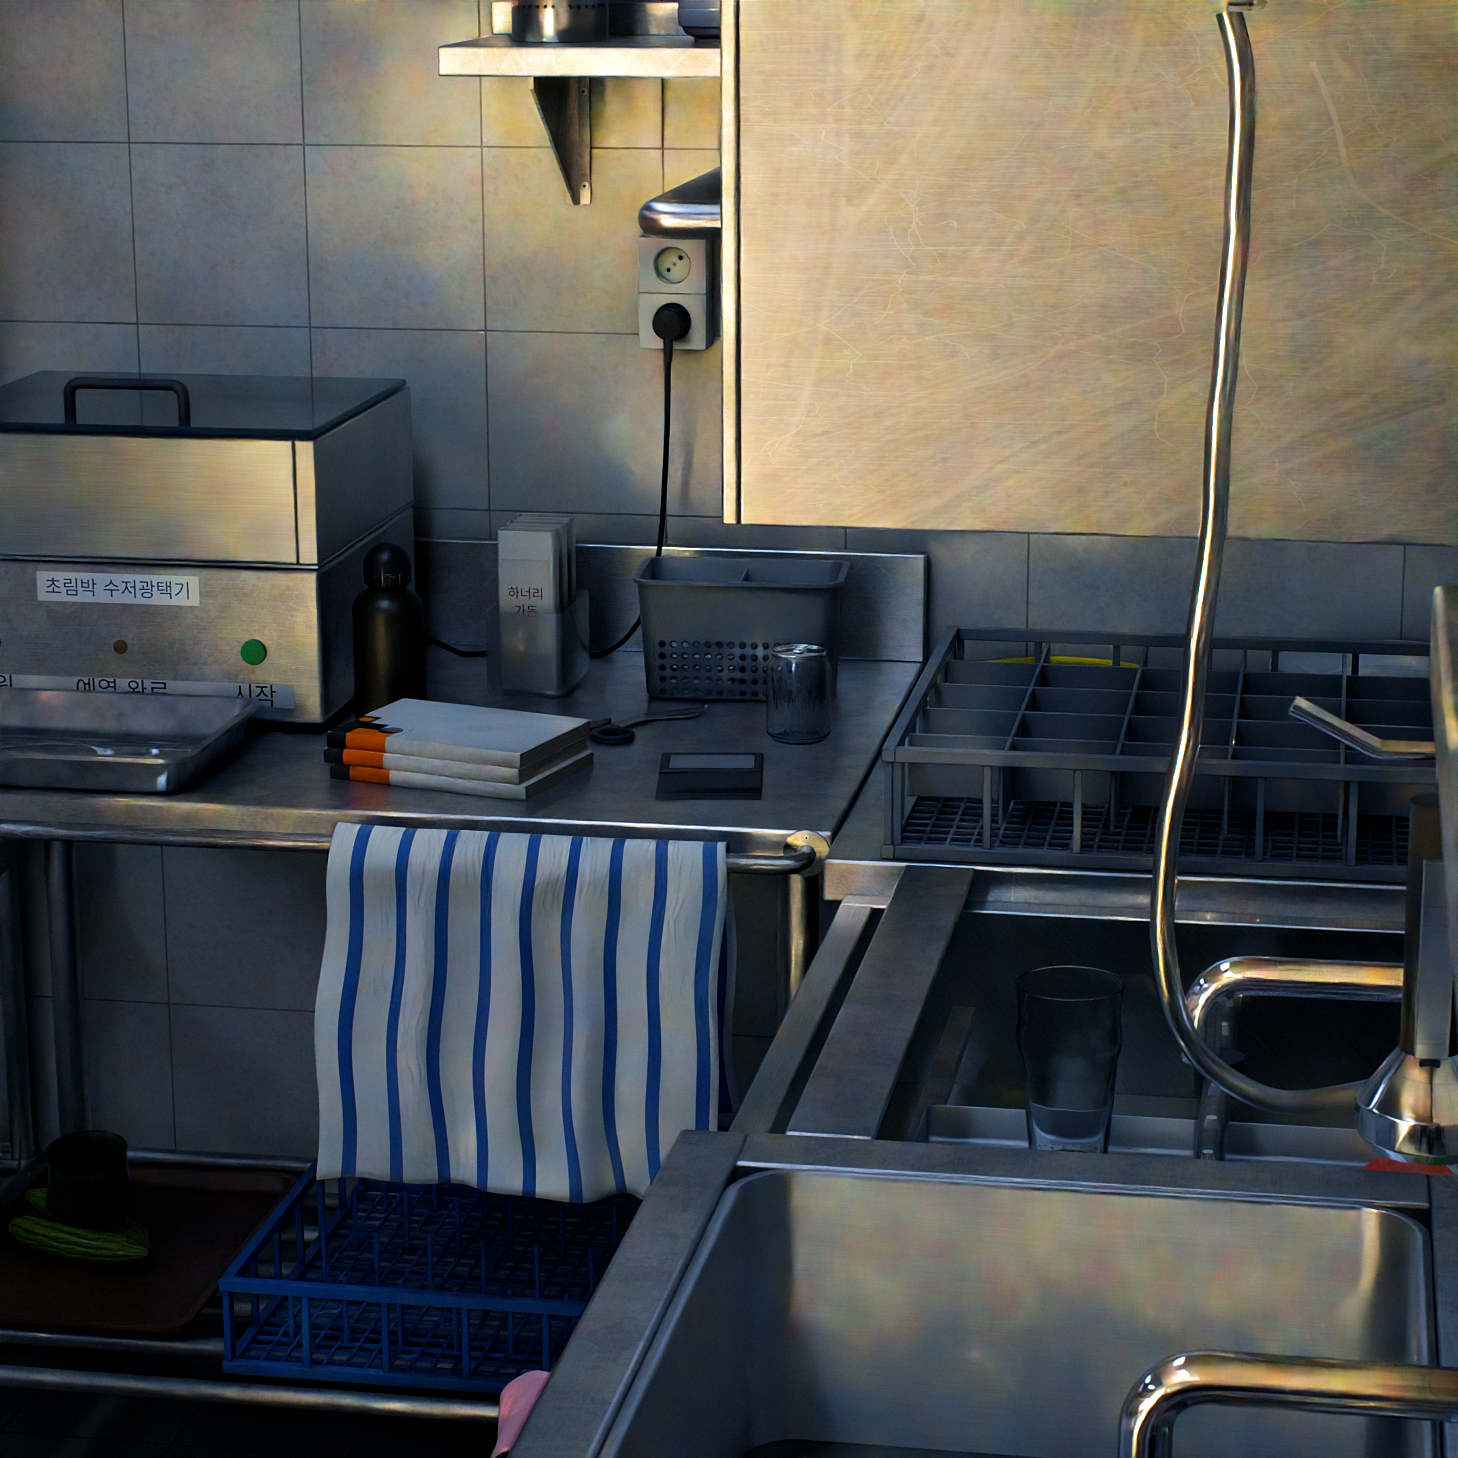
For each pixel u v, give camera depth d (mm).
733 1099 3170
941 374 2233
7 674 3490
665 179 3696
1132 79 2166
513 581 3591
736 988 3908
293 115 3750
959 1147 2347
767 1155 2334
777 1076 2571
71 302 3847
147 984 4036
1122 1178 2291
